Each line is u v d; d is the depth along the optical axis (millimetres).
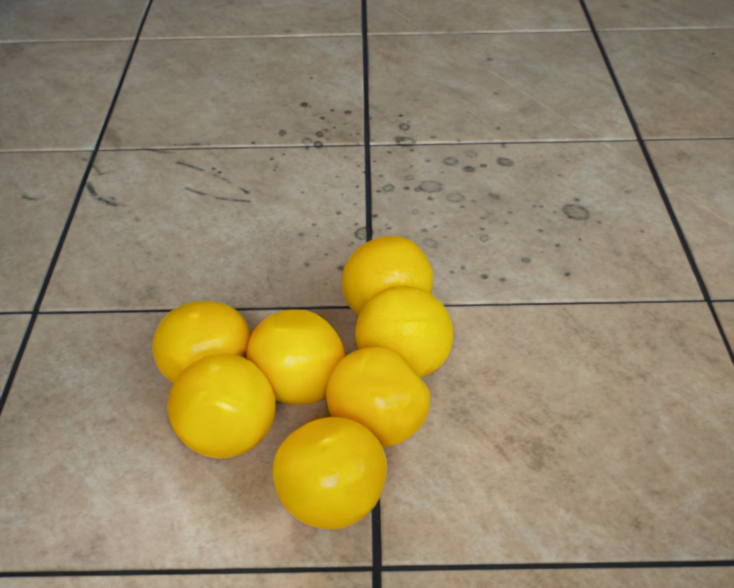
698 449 877
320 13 1586
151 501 844
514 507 832
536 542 805
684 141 1270
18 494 852
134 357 981
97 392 945
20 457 884
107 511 836
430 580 779
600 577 779
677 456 871
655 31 1515
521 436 892
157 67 1454
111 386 951
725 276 1060
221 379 840
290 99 1374
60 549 808
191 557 800
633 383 940
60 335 1008
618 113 1328
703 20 1541
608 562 792
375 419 839
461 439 891
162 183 1218
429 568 791
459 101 1360
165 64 1461
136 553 804
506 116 1327
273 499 843
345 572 786
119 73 1442
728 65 1426
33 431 908
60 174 1238
